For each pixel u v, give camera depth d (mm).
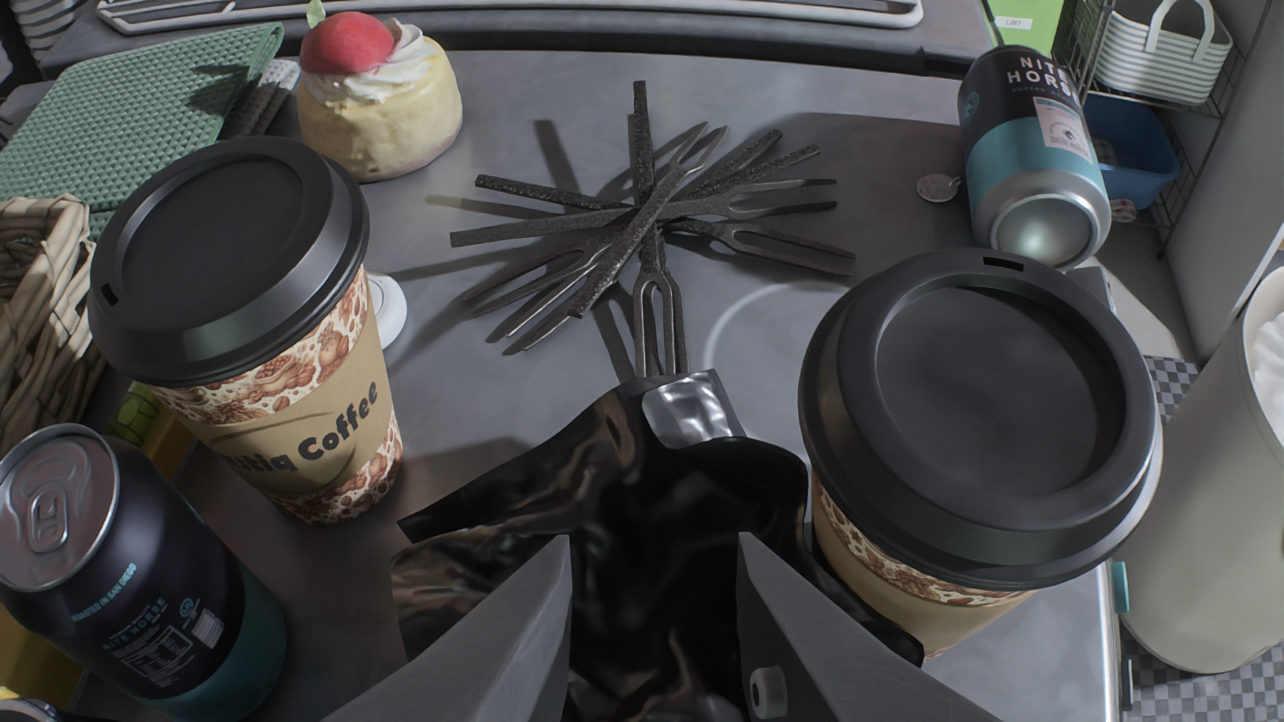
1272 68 1174
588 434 264
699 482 258
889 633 205
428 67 377
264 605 244
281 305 198
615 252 313
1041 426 166
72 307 307
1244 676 1084
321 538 285
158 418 293
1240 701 1061
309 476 254
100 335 201
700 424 259
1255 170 1266
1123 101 1648
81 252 324
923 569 160
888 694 78
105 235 211
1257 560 872
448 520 264
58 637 171
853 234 358
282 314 199
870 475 163
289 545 283
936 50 443
